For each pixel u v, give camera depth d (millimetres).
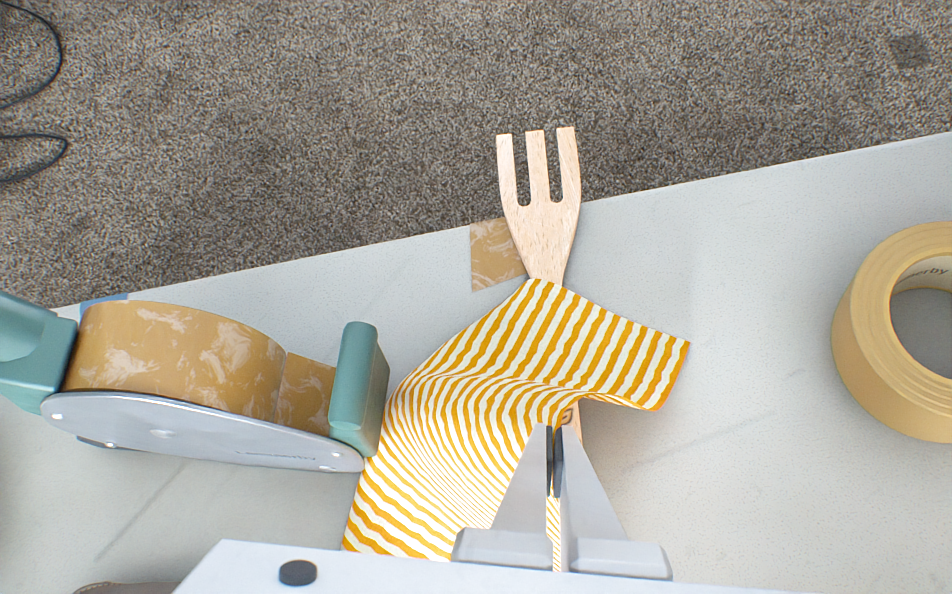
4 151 1647
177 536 503
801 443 472
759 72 1464
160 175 1566
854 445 467
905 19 1460
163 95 1648
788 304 506
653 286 524
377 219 1450
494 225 558
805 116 1409
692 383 495
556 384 470
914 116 1379
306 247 1450
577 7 1576
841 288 505
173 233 1505
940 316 489
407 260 557
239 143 1570
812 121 1405
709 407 488
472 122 1502
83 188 1577
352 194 1478
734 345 501
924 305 494
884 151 538
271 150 1543
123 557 503
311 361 478
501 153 566
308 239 1456
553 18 1573
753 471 470
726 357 499
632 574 144
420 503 466
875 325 444
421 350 529
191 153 1568
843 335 464
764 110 1427
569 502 185
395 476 473
